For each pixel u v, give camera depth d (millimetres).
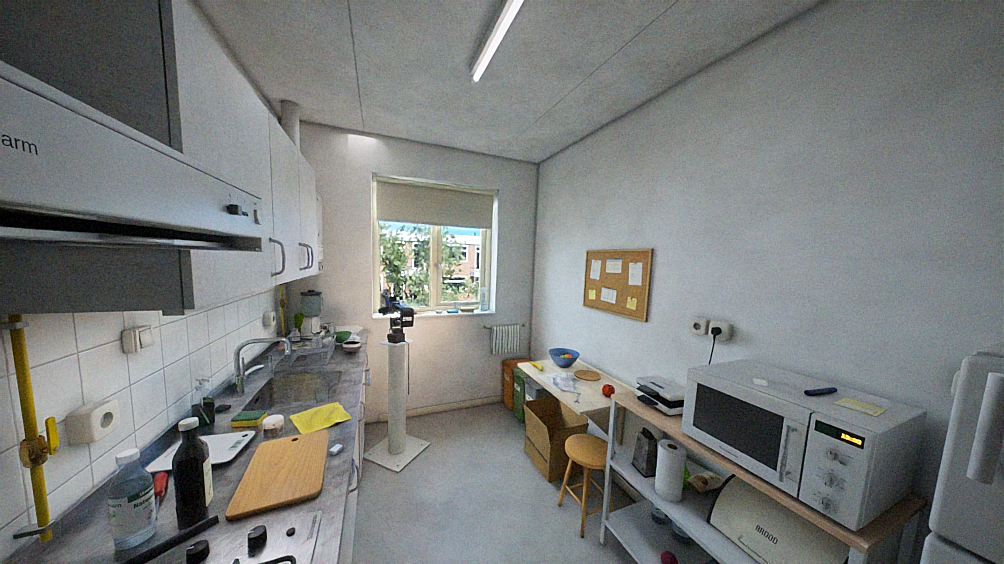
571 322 2616
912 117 939
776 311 1264
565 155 2682
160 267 607
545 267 3019
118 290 587
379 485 2012
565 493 2001
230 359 1483
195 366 1201
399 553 1557
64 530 688
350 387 1499
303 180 1564
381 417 2777
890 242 981
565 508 1879
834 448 808
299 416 1213
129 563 507
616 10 1199
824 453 828
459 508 1850
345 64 1603
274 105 2083
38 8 511
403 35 1377
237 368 1356
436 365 2942
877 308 1008
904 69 953
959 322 866
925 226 918
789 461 899
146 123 576
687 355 1632
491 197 3043
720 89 1465
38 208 244
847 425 792
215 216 468
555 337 2856
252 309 1744
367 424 2729
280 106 2094
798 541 999
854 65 1053
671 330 1720
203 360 1256
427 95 1882
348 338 2248
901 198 960
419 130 2409
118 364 848
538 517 1806
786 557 997
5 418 591
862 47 1035
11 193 208
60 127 240
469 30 1332
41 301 549
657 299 1805
